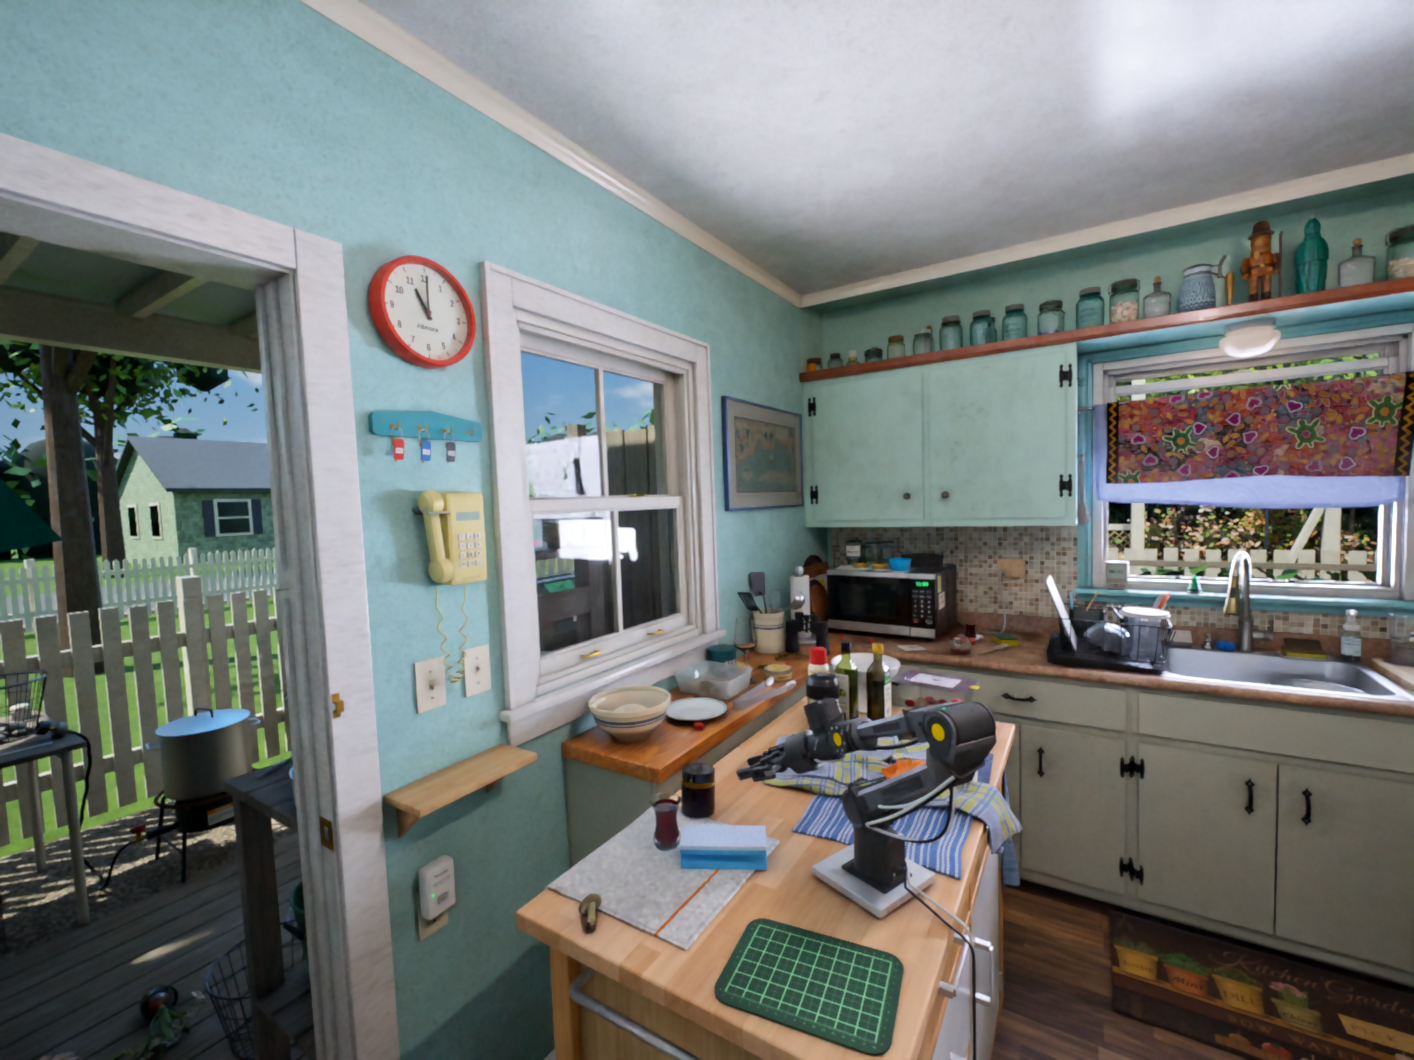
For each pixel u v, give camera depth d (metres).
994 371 2.557
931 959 0.879
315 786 1.179
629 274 1.907
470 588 1.419
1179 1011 1.786
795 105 1.535
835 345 3.251
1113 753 2.167
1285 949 1.959
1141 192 2.059
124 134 0.909
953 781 0.842
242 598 3.681
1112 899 2.212
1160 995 1.844
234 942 2.235
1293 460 2.221
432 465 1.336
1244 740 1.969
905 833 1.202
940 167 1.853
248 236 1.029
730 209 2.072
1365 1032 1.697
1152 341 2.455
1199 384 2.471
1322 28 1.338
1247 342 2.184
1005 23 1.290
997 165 1.854
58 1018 1.922
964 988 1.215
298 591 1.153
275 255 1.063
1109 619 2.661
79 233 0.917
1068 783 2.251
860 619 2.843
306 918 1.251
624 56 1.345
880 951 0.893
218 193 1.007
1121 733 2.160
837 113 1.573
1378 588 2.219
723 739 1.733
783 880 1.073
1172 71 1.459
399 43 1.255
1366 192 2.119
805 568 3.039
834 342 3.253
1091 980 1.921
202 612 3.531
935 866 1.091
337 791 1.154
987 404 2.581
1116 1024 1.761
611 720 1.589
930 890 1.031
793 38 1.310
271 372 1.163
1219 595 2.408
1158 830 2.110
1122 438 2.495
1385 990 1.832
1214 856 2.031
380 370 1.237
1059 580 2.755
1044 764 2.290
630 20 1.245
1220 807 2.013
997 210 2.152
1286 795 1.921
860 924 0.956
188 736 2.652
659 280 2.040
